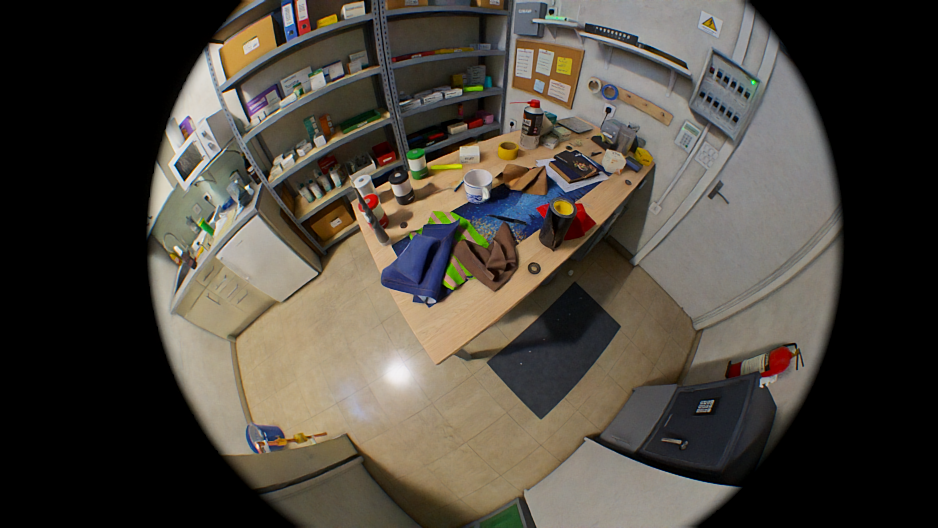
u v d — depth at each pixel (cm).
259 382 71.1
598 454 60.7
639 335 126.4
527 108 81.0
